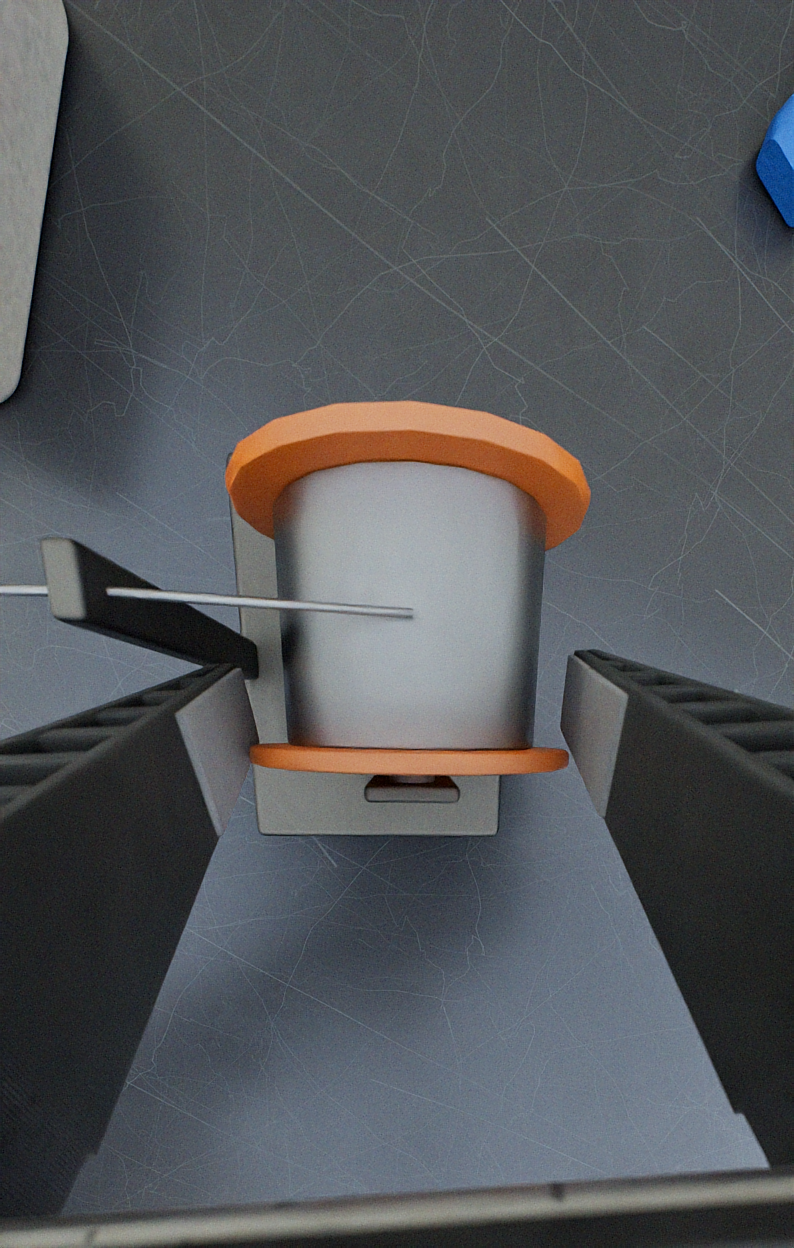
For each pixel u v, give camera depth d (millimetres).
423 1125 168
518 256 108
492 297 110
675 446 119
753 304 113
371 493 65
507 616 74
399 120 101
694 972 54
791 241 110
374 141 102
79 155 100
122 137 100
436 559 68
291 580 74
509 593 73
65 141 99
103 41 96
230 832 138
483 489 67
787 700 137
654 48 101
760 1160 180
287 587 76
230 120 100
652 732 61
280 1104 162
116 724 65
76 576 55
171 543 119
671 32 100
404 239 106
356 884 144
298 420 60
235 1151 166
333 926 147
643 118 103
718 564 127
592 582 126
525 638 78
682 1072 168
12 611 120
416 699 72
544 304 111
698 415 118
